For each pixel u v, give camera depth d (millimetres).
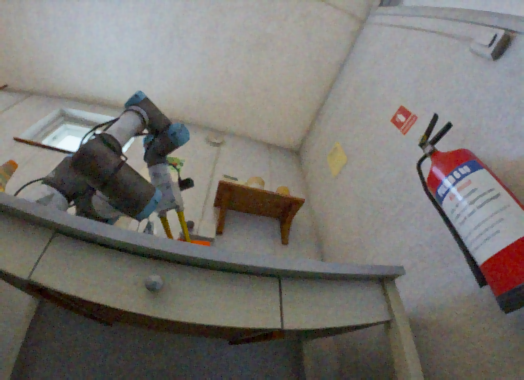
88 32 989
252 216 1133
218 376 552
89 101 1370
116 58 1163
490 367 227
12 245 210
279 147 1783
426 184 480
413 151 634
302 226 1203
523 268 183
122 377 443
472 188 306
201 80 1353
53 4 783
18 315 400
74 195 393
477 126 405
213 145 1476
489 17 323
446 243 451
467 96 436
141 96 408
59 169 364
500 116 339
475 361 264
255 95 1453
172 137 466
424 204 555
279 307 319
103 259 271
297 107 1525
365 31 1027
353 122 1049
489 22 327
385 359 502
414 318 471
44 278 208
